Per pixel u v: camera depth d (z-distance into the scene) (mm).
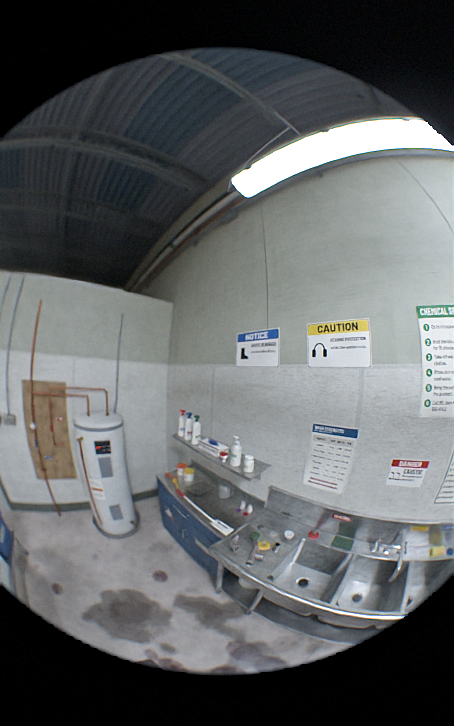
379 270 680
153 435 2179
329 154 225
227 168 1680
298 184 1016
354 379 806
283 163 320
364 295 766
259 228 1355
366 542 458
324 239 925
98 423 1260
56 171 837
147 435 2119
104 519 1113
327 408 905
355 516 600
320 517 761
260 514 998
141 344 2112
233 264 1575
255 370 1317
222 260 1702
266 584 376
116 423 1402
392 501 475
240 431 1367
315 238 974
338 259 869
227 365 1534
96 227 2687
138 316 2075
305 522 821
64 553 533
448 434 333
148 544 1143
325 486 812
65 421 1400
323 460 863
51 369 1338
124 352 1958
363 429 729
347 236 800
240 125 870
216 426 1576
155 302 2233
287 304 1151
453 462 252
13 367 997
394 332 643
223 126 907
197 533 983
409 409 550
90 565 570
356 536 533
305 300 1052
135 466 1951
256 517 966
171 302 2472
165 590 584
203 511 1050
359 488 657
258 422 1253
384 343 687
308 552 620
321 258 956
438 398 422
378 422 672
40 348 1243
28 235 1875
